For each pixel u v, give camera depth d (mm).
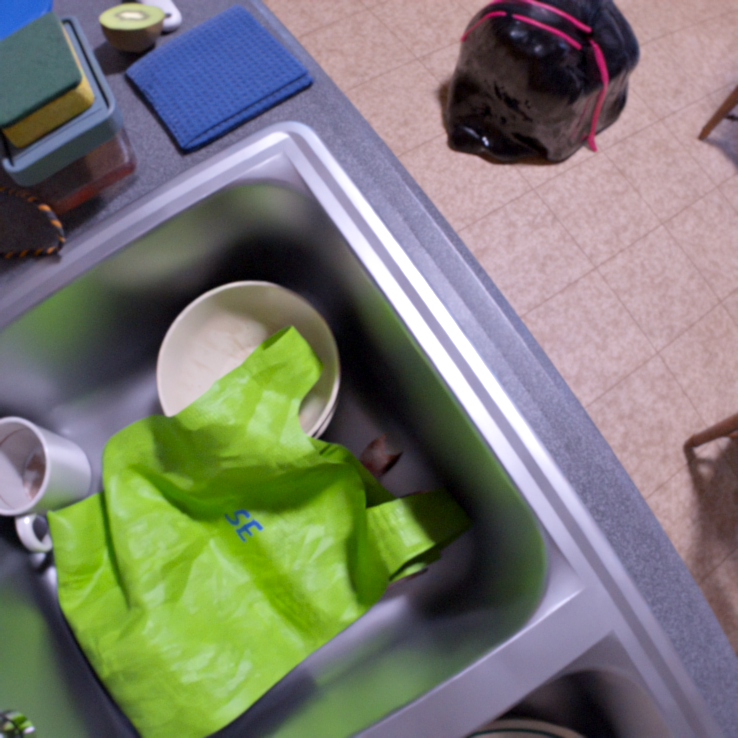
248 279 573
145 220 434
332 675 501
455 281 425
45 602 500
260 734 443
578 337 1378
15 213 439
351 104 467
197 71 464
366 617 531
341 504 543
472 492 482
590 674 446
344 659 514
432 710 350
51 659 449
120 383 577
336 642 524
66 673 455
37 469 556
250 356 540
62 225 436
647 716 370
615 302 1402
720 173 1511
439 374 406
